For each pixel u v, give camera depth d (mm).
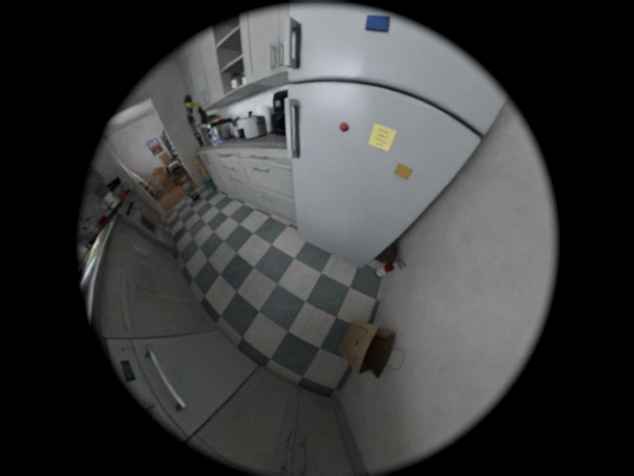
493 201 169
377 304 919
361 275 1067
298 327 788
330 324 819
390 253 989
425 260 597
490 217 187
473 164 264
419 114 143
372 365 446
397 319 583
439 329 273
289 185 785
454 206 432
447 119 105
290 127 316
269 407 223
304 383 528
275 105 391
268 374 464
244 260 1046
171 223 1200
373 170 366
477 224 257
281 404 269
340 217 662
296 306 881
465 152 129
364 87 151
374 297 954
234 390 222
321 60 108
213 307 753
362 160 356
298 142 400
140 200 604
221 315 732
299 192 658
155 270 419
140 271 268
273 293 918
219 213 1365
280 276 1005
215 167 1026
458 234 371
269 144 512
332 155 395
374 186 416
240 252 1086
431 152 201
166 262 624
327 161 427
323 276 1040
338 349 696
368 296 959
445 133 136
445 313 289
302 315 845
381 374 372
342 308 896
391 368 353
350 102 205
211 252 1040
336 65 115
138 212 409
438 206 600
